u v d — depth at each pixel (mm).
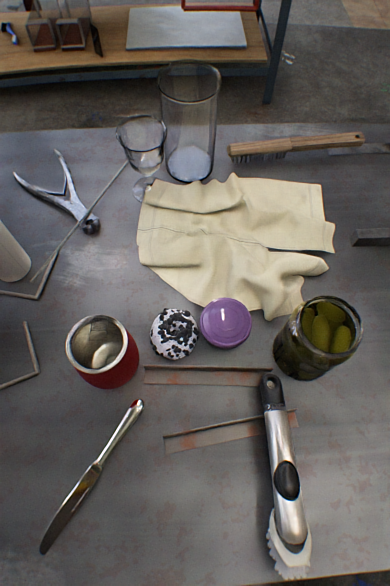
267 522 507
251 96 2065
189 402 571
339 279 661
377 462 539
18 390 574
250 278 594
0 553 481
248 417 563
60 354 598
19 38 1911
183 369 583
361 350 609
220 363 596
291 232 691
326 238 683
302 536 436
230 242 649
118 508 511
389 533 499
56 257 670
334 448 547
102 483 524
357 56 2253
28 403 566
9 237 580
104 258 671
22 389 575
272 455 491
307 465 538
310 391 581
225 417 563
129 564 482
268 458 541
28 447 541
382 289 654
